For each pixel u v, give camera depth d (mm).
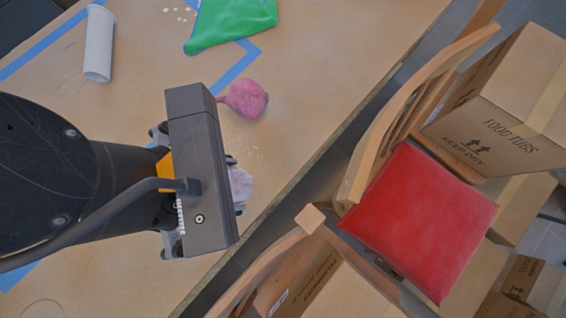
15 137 70
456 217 629
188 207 131
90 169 87
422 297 836
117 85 415
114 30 442
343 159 1266
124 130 396
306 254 730
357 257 728
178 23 445
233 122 400
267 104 407
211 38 424
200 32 438
